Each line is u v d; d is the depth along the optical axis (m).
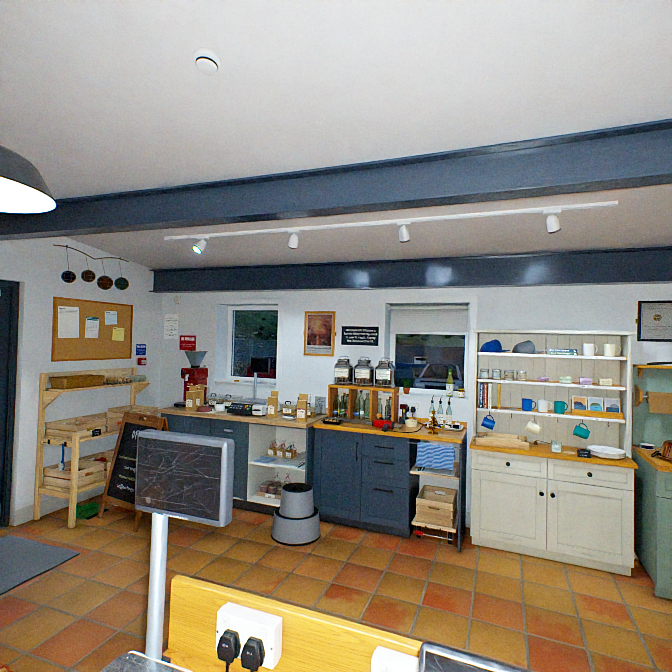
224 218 2.700
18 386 3.869
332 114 2.014
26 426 3.908
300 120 2.076
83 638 2.463
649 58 1.600
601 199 2.684
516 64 1.653
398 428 3.892
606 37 1.519
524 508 3.512
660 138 1.931
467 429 4.035
